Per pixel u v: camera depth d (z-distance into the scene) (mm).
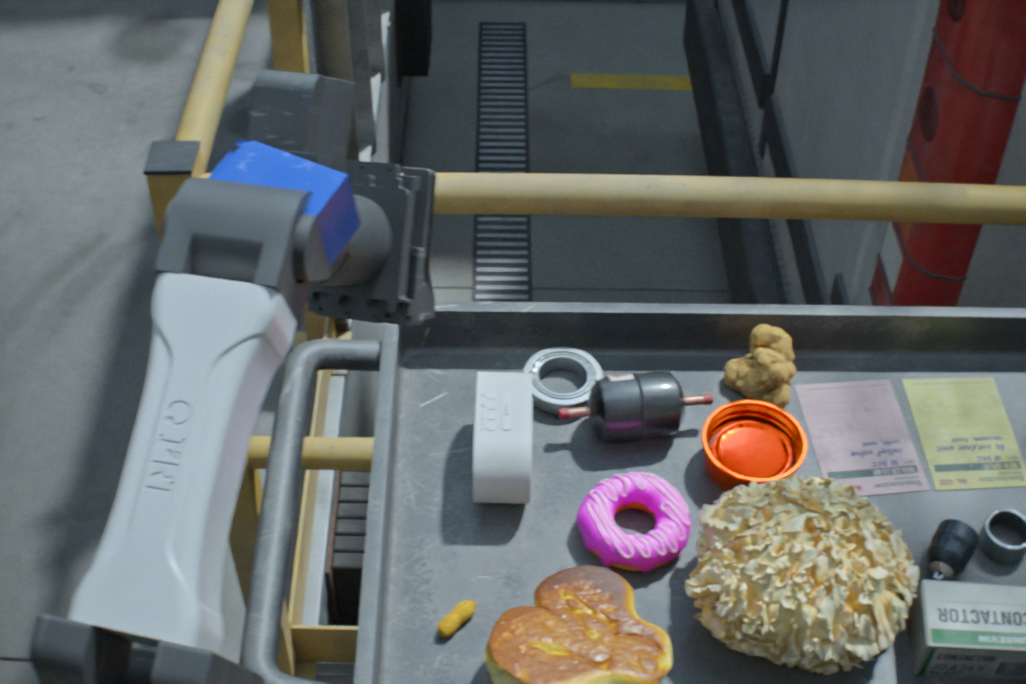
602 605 1117
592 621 1101
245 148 718
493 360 1378
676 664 1125
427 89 4186
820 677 1114
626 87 4206
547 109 4115
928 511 1242
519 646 1073
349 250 780
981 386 1357
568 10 4537
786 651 1083
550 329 1368
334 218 699
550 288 3544
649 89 4202
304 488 2166
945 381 1361
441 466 1278
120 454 2344
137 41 3306
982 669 1097
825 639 1061
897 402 1340
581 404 1315
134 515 612
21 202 2846
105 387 2458
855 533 1102
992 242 1787
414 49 3711
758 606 1075
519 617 1099
